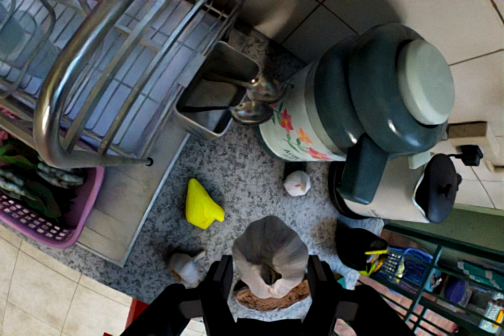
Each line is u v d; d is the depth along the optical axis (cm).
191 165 42.3
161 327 10.1
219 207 41.9
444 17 21.1
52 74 5.3
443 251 151.0
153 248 40.8
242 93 33.7
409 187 32.2
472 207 63.1
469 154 34.5
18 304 95.5
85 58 5.8
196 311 12.6
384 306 10.0
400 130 18.0
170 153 40.9
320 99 23.3
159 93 39.4
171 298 11.8
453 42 23.4
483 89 26.1
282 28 40.6
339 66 21.4
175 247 42.0
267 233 15.6
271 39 45.6
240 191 45.1
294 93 29.0
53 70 5.3
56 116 5.9
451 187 29.4
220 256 44.4
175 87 40.1
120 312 114.8
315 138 27.9
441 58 17.0
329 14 32.0
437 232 75.3
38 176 33.6
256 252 15.1
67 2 11.3
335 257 52.2
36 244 34.2
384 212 39.6
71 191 34.8
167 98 39.9
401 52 17.1
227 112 38.3
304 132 29.1
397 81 17.5
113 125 12.9
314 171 49.4
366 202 22.0
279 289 15.1
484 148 32.5
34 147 7.7
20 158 28.4
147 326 9.5
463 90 29.1
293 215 48.4
